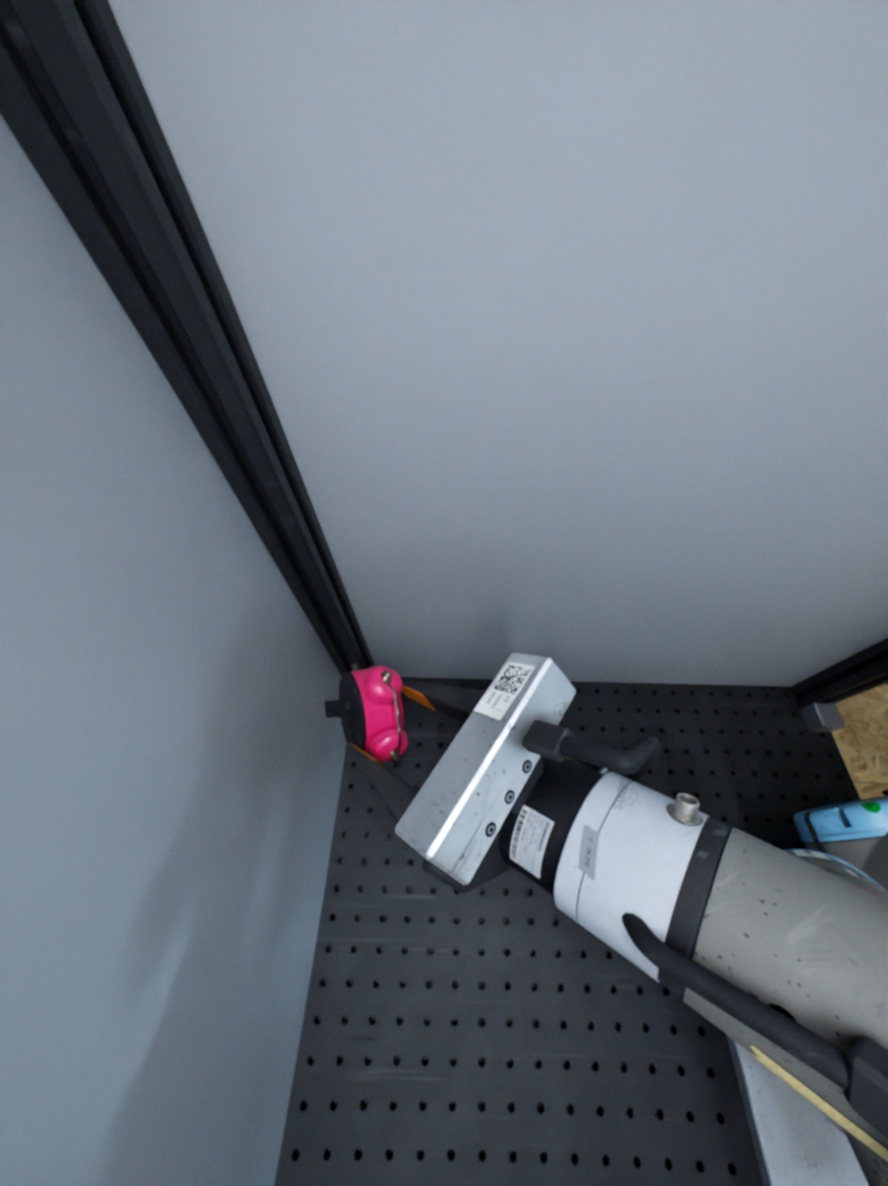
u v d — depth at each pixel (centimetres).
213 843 24.2
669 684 58.0
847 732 133.8
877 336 20.2
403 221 16.8
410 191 16.0
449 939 43.5
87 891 16.2
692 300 18.9
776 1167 36.0
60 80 12.3
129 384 17.3
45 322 14.1
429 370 21.8
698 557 34.4
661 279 18.2
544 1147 37.0
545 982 42.1
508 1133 37.3
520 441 25.3
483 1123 37.5
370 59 13.7
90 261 15.7
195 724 22.2
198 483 21.9
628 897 15.6
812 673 54.1
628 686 57.7
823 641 46.5
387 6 12.9
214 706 23.9
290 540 28.8
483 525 31.7
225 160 15.6
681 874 15.2
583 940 43.8
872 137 15.0
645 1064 39.5
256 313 19.7
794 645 47.5
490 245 17.3
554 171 15.5
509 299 19.0
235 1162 29.0
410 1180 36.0
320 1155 36.6
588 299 18.9
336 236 17.2
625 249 17.4
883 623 42.9
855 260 17.8
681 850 15.7
